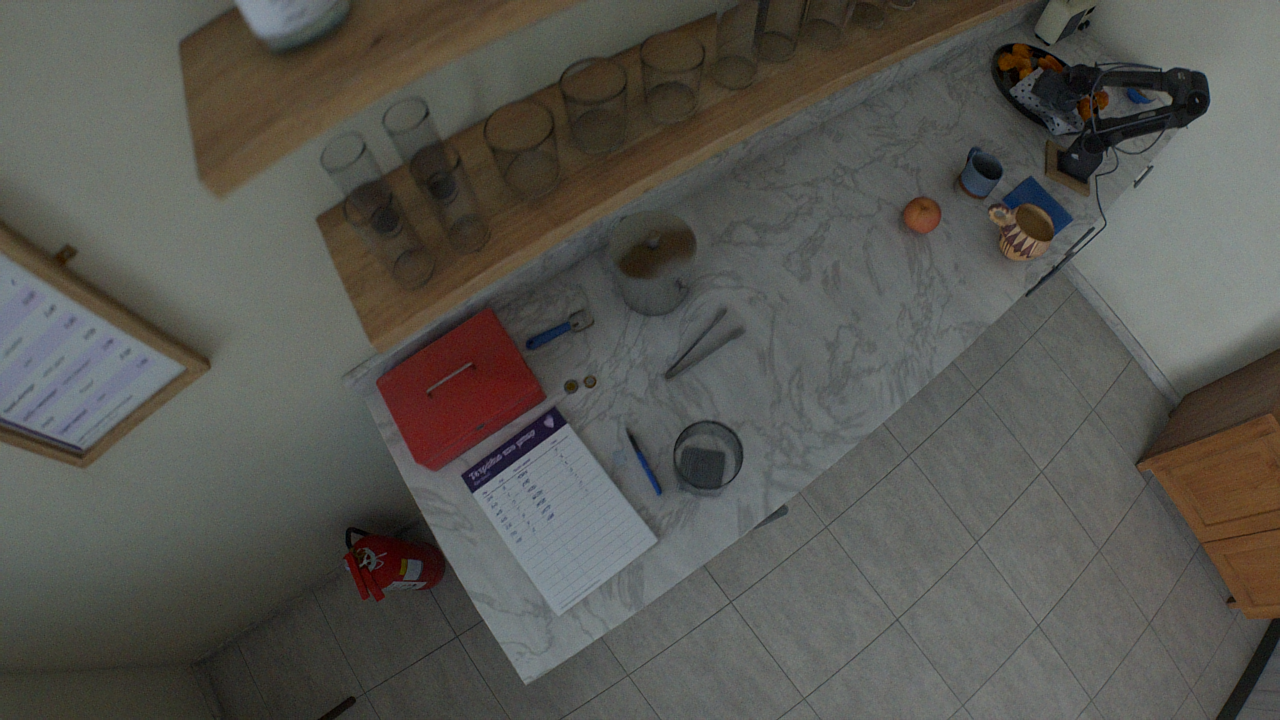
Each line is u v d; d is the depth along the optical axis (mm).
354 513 1450
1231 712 1393
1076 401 1978
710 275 1128
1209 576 1675
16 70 286
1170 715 1476
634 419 1018
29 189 362
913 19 818
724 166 1184
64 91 333
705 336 1079
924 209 1121
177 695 1360
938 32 808
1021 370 2030
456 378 958
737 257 1144
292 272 707
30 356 463
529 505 950
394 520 1680
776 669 1646
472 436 953
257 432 911
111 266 494
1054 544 1770
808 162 1242
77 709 952
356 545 1402
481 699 1601
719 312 1097
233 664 1588
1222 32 1110
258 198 584
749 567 1773
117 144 410
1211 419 1519
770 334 1080
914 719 1565
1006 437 1928
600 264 1137
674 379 1037
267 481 1049
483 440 1001
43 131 340
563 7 406
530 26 646
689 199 1198
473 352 976
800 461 988
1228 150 1289
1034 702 1557
